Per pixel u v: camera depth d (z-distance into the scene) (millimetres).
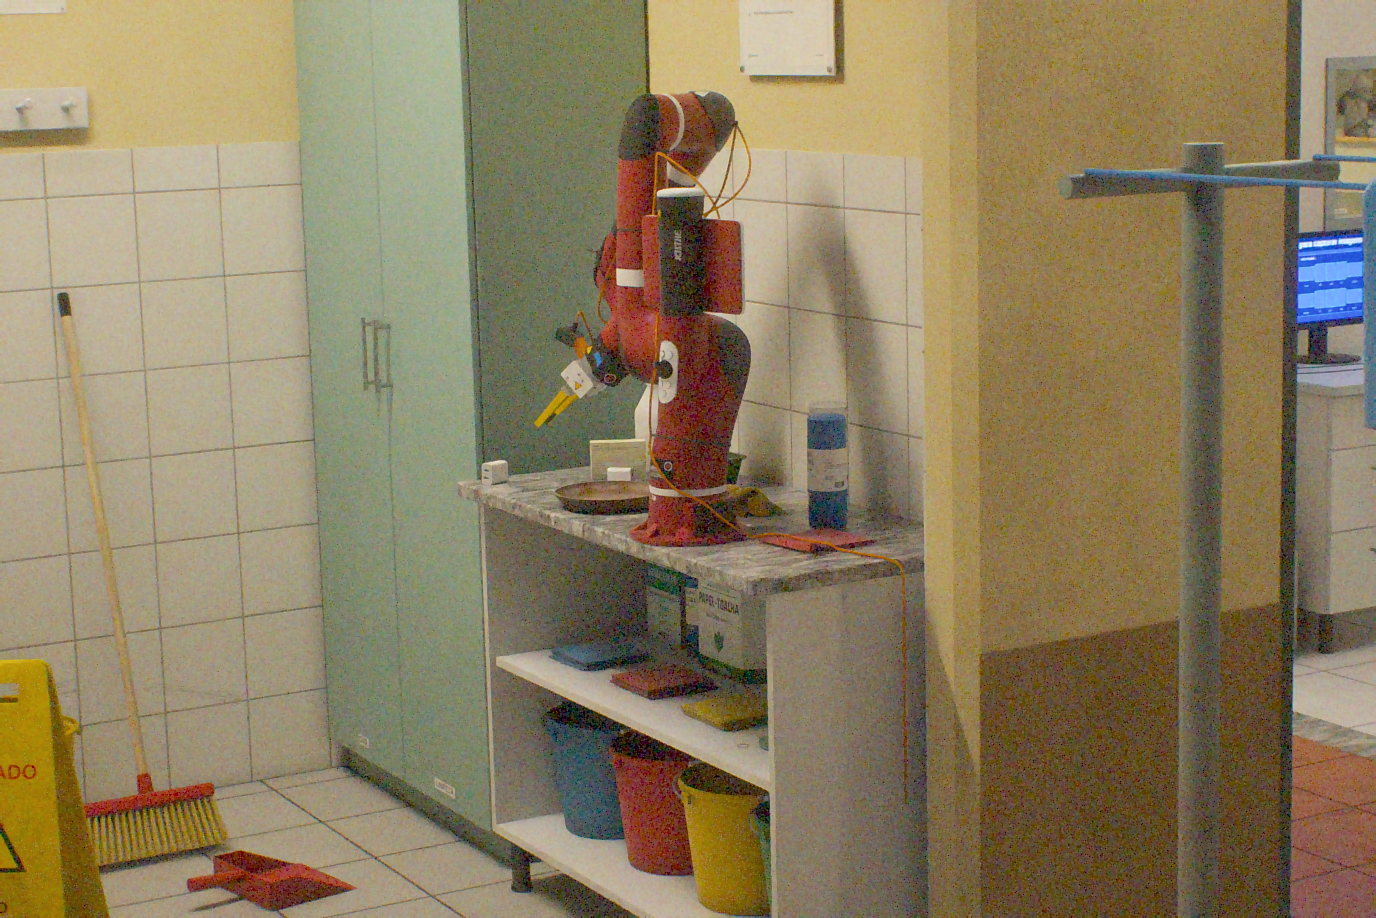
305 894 5260
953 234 4147
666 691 4894
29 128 5645
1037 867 4316
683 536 4488
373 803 5932
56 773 4893
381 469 5730
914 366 4622
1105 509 4292
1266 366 4427
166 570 5954
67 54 5693
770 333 5041
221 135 5892
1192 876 3103
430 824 5763
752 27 4960
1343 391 6898
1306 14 7424
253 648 6085
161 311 5867
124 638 5622
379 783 6070
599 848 5122
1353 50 7530
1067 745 4314
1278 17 4339
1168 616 4391
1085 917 4383
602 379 4960
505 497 4999
